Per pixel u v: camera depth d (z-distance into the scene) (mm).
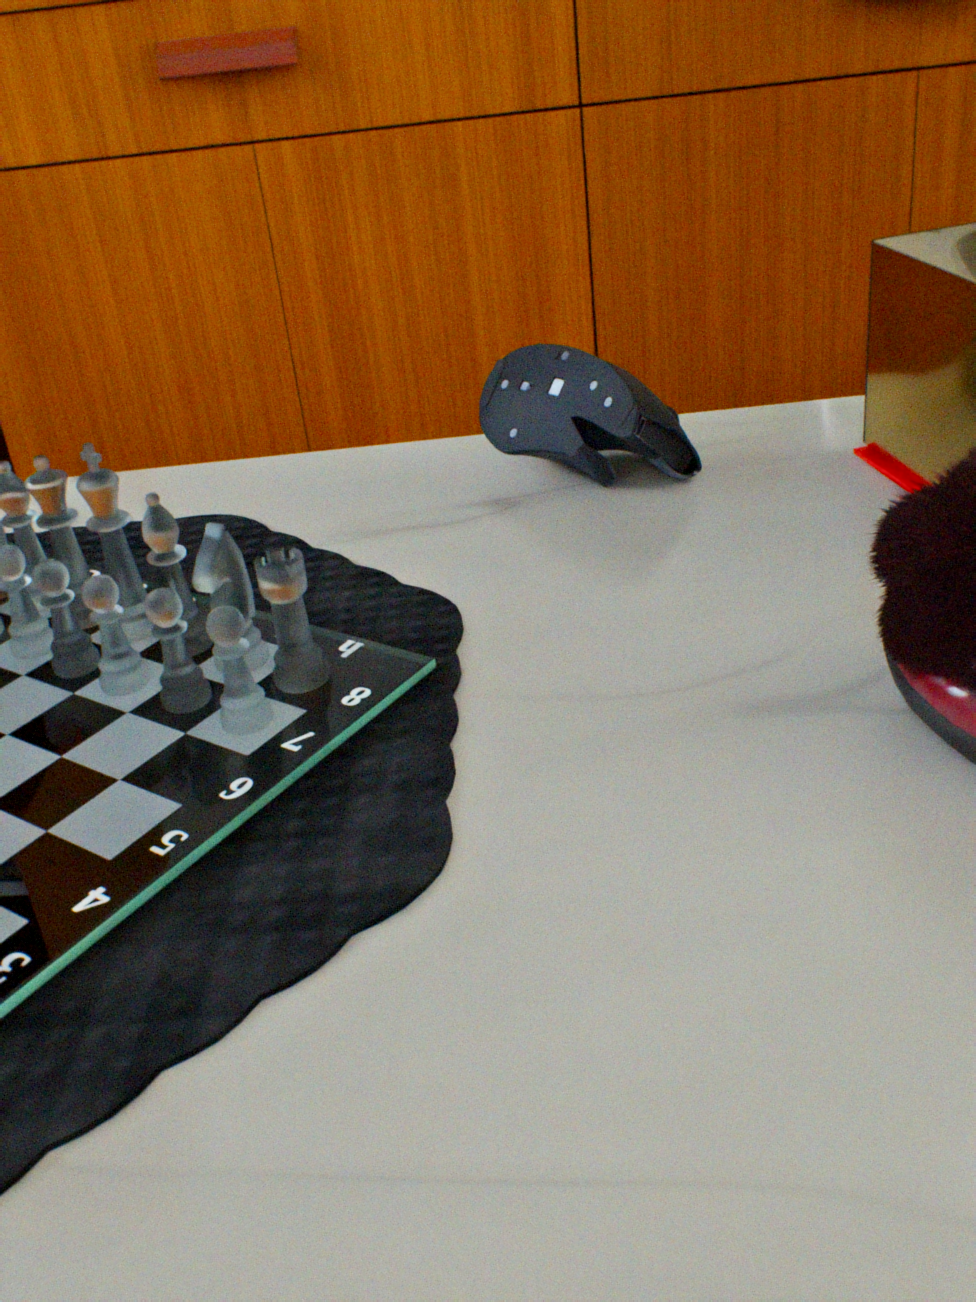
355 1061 323
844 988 327
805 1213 273
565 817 399
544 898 368
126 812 407
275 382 1410
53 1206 295
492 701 462
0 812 414
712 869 371
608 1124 298
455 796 415
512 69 1254
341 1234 280
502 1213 281
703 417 684
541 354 630
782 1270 263
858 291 1356
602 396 595
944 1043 308
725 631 488
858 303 1362
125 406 1425
